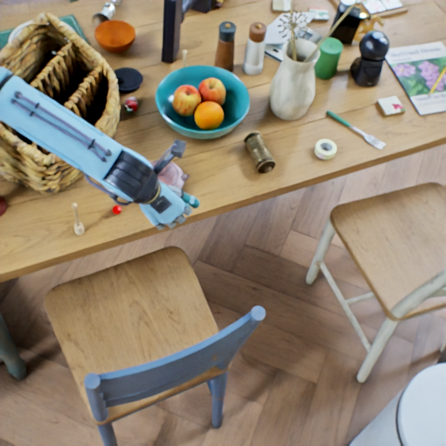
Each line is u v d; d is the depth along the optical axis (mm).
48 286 2174
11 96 996
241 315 2157
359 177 2554
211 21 1908
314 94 1637
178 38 1764
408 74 1815
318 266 2127
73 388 1971
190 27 1885
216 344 1144
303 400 1997
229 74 1654
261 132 1652
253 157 1562
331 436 1936
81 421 1913
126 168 1049
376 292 1730
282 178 1565
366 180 2547
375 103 1744
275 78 1614
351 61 1841
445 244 1836
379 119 1708
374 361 1916
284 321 2154
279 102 1625
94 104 1568
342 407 1991
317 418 1966
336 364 2075
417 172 2590
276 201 2455
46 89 1477
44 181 1437
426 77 1812
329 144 1622
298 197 2474
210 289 2208
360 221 1865
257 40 1677
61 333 1597
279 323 2149
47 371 1998
